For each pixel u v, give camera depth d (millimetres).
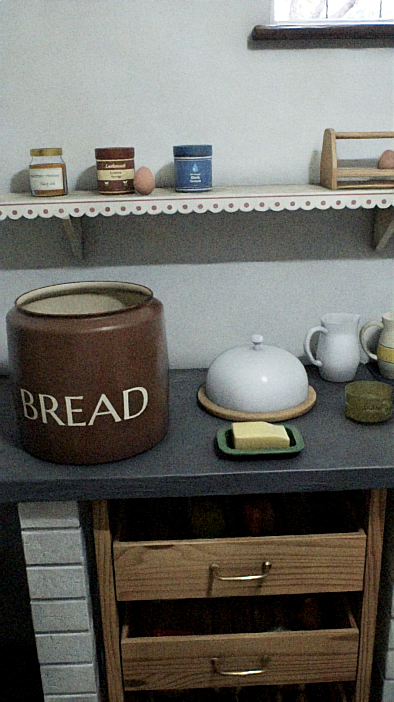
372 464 1174
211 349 1636
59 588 1264
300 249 1564
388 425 1320
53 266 1560
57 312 1375
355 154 1498
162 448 1254
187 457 1218
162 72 1432
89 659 1320
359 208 1537
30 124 1459
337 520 1467
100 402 1155
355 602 1594
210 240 1551
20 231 1532
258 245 1558
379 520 1259
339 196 1340
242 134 1478
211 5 1393
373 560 1288
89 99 1446
